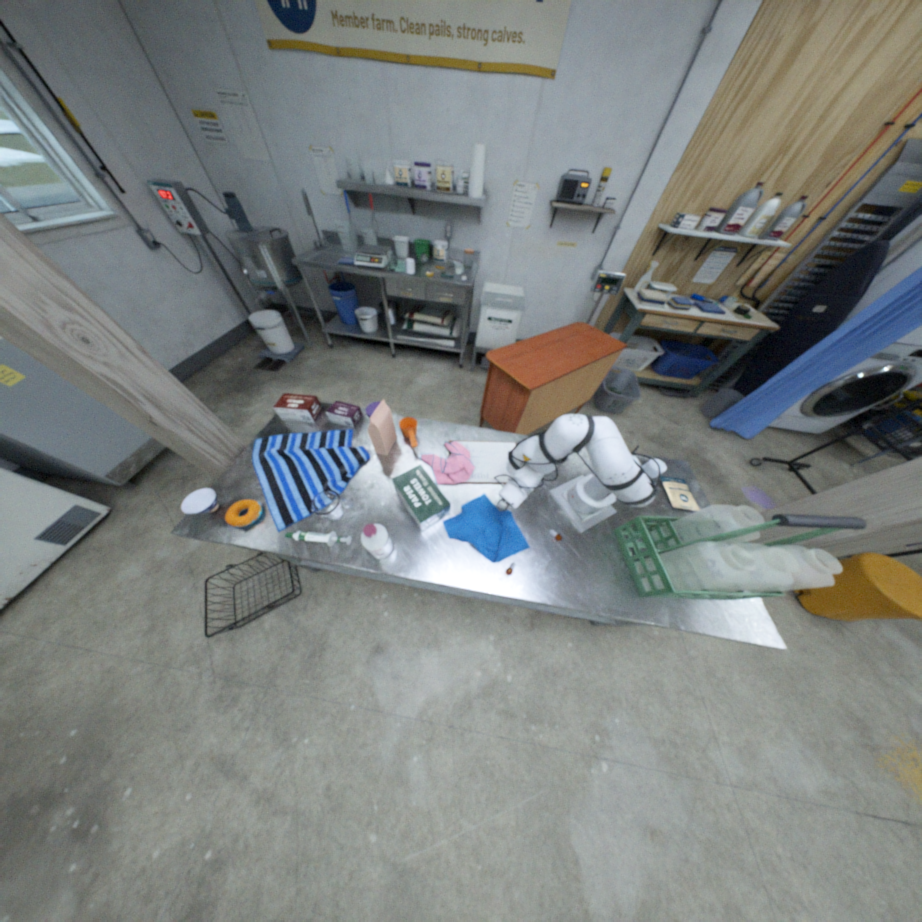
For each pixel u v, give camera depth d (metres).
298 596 1.430
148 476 1.819
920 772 1.176
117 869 0.886
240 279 2.850
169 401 0.760
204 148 2.236
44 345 0.544
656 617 0.706
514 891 0.915
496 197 2.195
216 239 2.544
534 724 1.182
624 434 2.453
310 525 0.795
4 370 1.155
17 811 0.943
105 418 1.500
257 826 0.960
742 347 2.405
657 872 0.961
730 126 1.734
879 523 0.612
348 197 2.350
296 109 1.976
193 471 1.870
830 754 1.191
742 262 2.259
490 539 0.790
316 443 0.994
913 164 1.689
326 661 1.267
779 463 2.361
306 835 0.955
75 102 1.616
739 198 1.916
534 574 0.753
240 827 0.956
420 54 1.694
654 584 0.685
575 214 2.202
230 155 2.246
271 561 1.532
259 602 1.399
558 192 2.031
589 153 1.923
